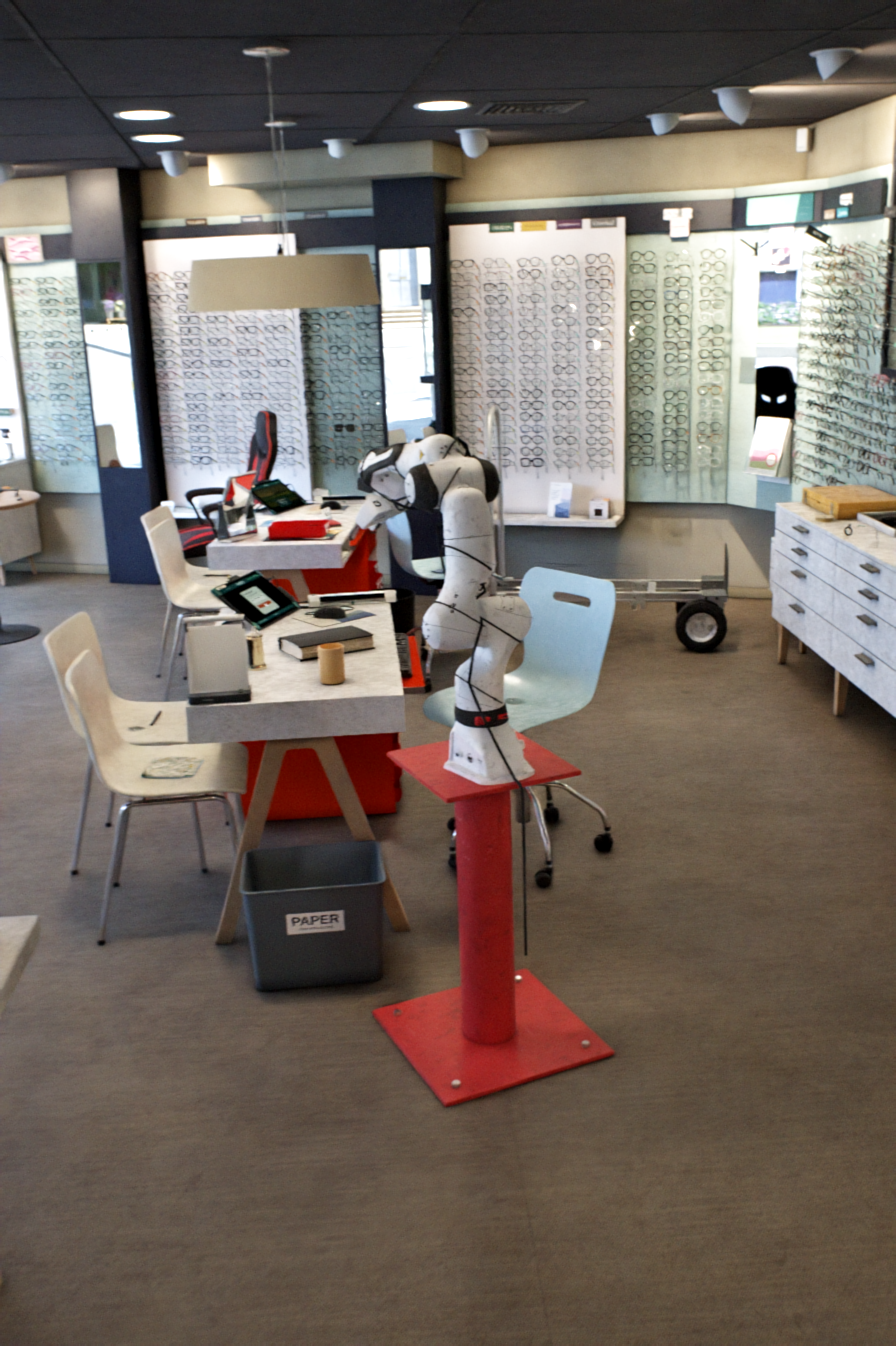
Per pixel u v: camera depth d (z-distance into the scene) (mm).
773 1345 2289
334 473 7986
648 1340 2309
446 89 4983
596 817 4536
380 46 4019
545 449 7490
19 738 5560
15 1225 2652
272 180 7066
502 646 2933
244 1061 3184
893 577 4693
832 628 5355
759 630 6798
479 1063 3120
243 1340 2342
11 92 4663
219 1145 2876
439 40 3954
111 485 8240
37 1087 3111
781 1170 2731
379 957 3503
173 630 7226
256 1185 2744
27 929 2275
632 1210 2630
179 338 7981
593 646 4122
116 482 8223
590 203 7081
